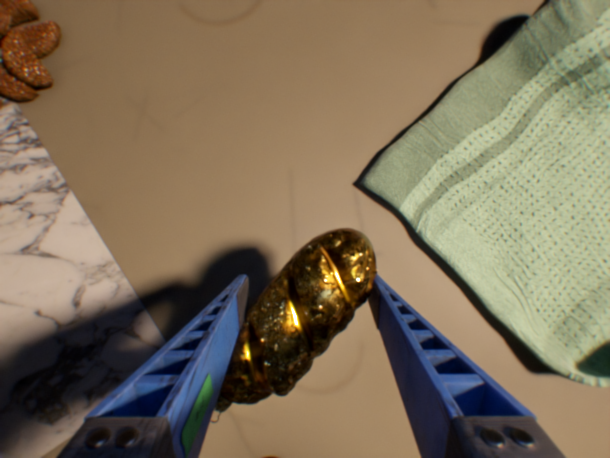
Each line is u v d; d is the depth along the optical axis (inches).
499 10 9.98
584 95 9.22
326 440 9.34
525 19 9.92
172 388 3.38
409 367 4.20
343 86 10.04
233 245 9.85
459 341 9.36
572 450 9.02
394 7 10.14
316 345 6.02
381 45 10.07
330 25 10.19
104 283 9.93
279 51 10.21
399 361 4.67
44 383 9.80
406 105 9.91
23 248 10.12
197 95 10.24
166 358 3.95
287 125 10.04
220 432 9.49
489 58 9.52
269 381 6.05
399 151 9.50
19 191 10.26
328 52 10.14
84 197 10.18
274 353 5.91
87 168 10.24
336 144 9.92
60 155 10.31
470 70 9.89
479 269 9.19
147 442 2.75
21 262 10.09
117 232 10.05
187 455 3.43
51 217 10.15
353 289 5.88
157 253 9.95
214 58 10.30
